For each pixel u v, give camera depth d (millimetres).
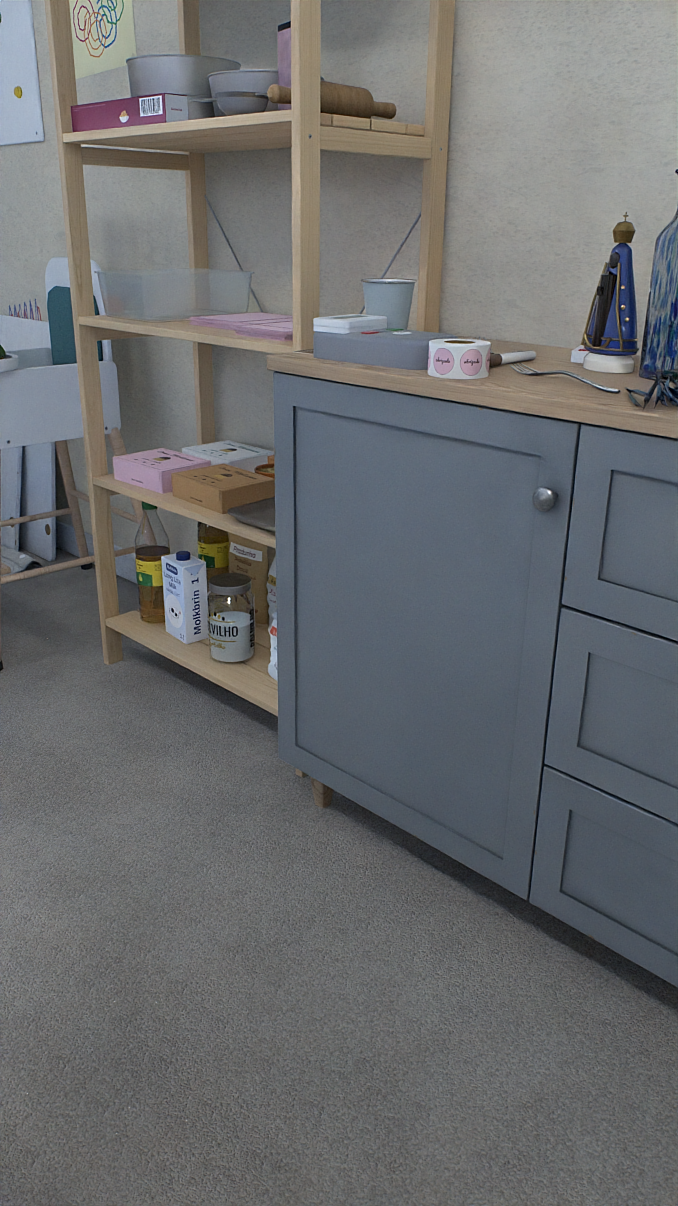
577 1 1397
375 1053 1195
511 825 1300
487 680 1269
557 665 1173
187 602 2028
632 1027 1239
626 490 1049
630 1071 1175
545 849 1266
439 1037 1220
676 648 1050
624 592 1079
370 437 1308
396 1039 1216
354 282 1850
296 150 1389
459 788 1361
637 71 1362
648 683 1093
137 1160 1055
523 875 1308
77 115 1786
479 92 1550
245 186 1999
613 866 1198
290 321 1740
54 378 2181
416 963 1342
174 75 1723
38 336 2738
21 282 2772
